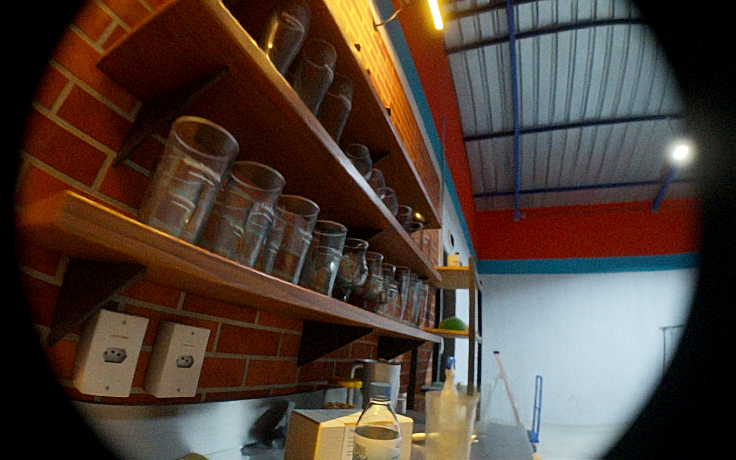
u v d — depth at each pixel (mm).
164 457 429
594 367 4960
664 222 5326
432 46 3202
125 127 444
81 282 320
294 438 491
